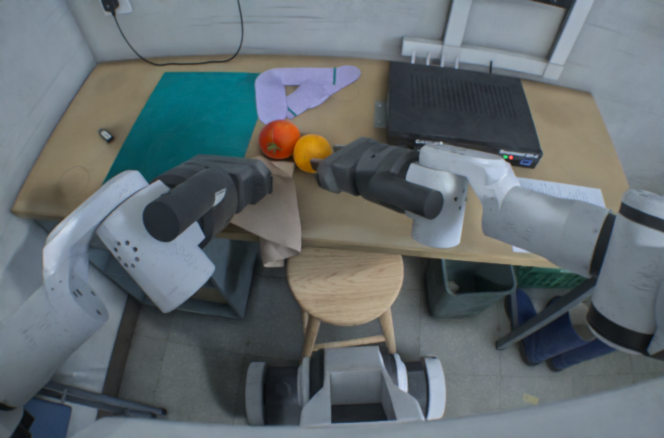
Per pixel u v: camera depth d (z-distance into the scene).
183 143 0.771
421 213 0.422
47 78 0.779
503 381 1.211
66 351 0.288
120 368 1.227
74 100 0.872
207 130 0.786
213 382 1.239
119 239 0.295
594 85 0.834
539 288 1.369
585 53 0.761
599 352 0.944
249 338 1.313
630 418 0.056
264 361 1.274
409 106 0.736
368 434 0.063
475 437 0.060
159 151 0.763
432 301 1.289
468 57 0.828
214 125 0.792
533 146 0.685
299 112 0.800
